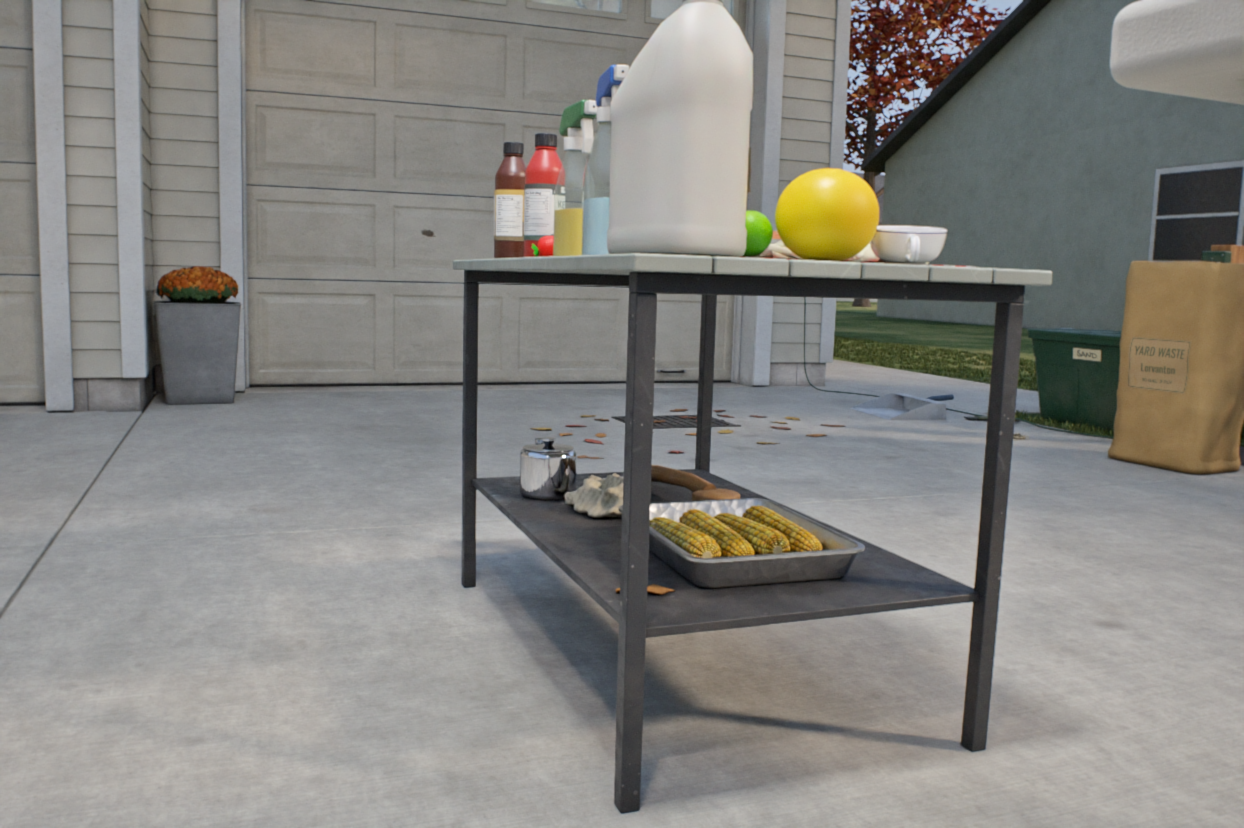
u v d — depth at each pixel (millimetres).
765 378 5775
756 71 5647
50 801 1098
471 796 1148
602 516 1599
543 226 1522
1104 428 4372
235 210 4676
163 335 4254
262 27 4841
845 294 1130
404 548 2181
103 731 1272
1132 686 1518
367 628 1683
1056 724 1379
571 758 1248
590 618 1768
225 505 2521
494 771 1209
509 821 1097
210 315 4309
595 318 5633
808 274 1078
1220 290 3273
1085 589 2016
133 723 1298
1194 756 1287
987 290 1198
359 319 5185
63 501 2504
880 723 1372
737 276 1080
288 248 5016
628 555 1080
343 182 5066
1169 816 1136
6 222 4045
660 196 1052
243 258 4888
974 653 1281
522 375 5530
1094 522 2611
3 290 4073
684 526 1376
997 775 1229
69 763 1185
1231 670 1590
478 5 5181
